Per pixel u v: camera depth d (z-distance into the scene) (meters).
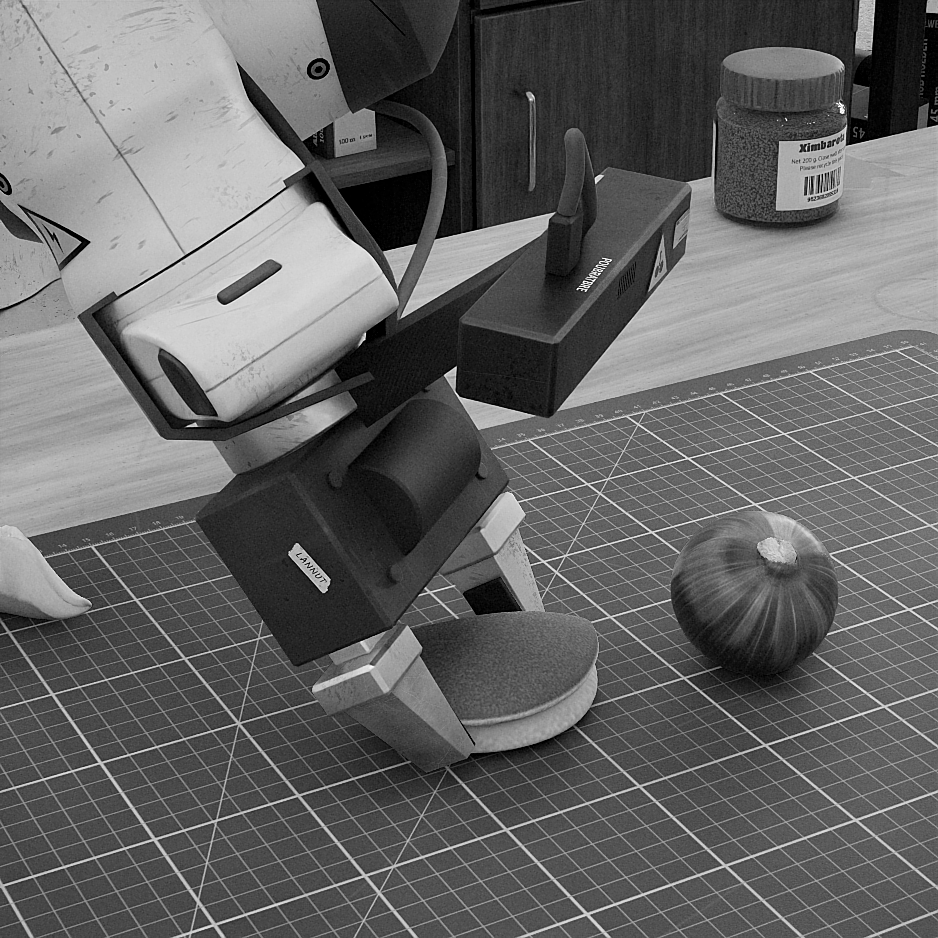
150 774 0.743
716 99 2.840
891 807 0.720
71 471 0.959
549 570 0.867
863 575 0.860
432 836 0.709
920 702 0.777
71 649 0.817
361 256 0.656
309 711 0.777
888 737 0.757
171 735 0.764
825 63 1.209
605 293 0.649
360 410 0.716
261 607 0.716
